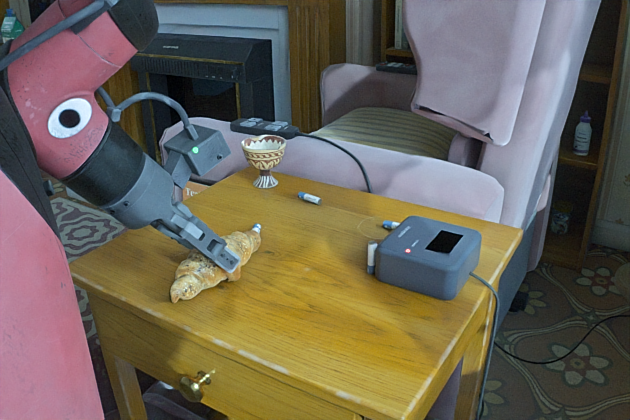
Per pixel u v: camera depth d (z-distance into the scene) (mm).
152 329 672
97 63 473
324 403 553
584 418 1258
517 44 824
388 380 541
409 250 672
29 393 158
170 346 664
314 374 551
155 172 592
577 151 1738
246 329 617
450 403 1097
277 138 961
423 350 579
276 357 574
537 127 961
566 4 845
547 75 907
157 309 650
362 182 990
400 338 598
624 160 1850
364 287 686
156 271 725
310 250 768
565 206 1881
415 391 526
